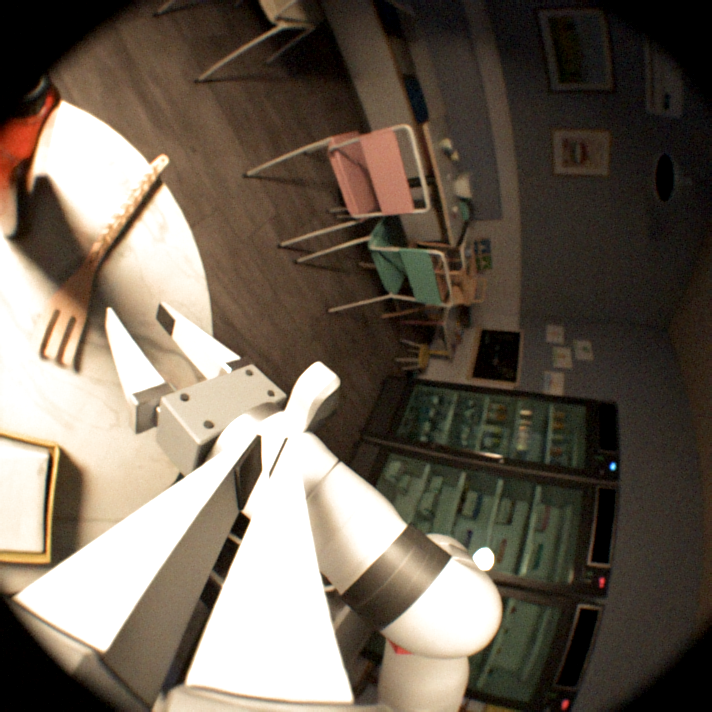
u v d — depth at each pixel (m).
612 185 1.754
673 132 1.099
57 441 0.211
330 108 1.533
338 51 1.411
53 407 0.209
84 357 0.242
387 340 2.661
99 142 0.197
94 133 0.187
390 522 0.154
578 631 0.896
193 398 0.161
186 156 0.857
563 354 2.838
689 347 1.943
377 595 0.128
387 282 1.609
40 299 0.188
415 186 1.681
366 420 2.455
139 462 0.308
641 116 1.173
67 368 0.224
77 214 0.205
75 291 0.219
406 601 0.122
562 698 0.662
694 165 1.167
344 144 0.935
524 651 1.238
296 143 1.358
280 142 1.259
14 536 0.129
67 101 0.391
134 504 0.295
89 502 0.239
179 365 0.361
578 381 2.571
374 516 0.155
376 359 2.505
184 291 0.355
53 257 0.192
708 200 1.277
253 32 0.864
